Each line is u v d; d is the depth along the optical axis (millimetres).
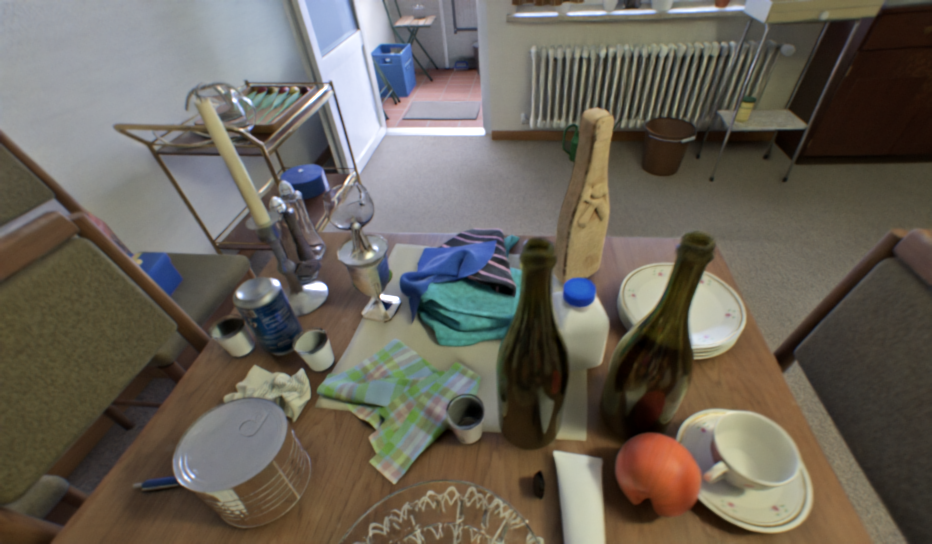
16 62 1185
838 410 603
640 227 2179
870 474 550
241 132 1311
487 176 2621
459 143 2985
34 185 1133
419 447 527
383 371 612
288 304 628
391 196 2481
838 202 2290
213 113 520
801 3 1901
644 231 2152
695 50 2416
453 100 3622
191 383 624
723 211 2264
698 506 479
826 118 2365
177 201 1670
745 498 473
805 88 2517
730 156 2721
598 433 547
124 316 697
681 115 2653
